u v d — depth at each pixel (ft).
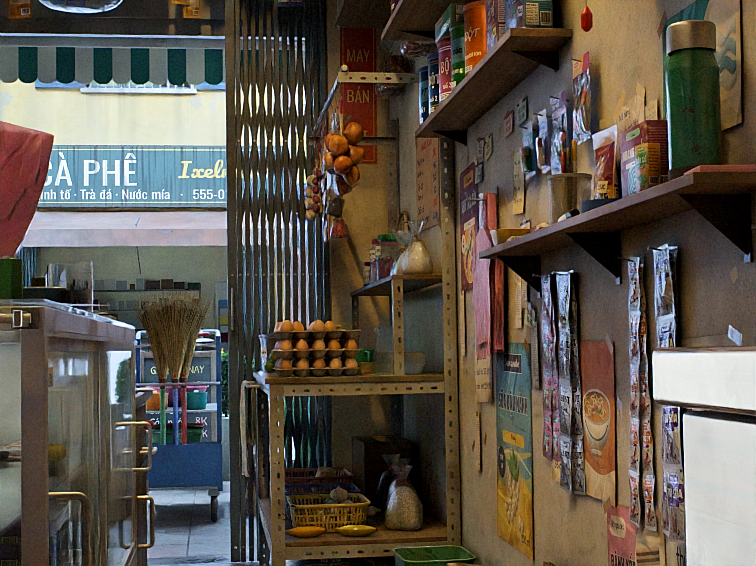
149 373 25.012
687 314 6.291
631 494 7.011
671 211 6.259
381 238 13.872
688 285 6.273
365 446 14.455
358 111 16.765
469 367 11.689
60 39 21.907
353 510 12.458
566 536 8.506
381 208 16.745
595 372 7.788
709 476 1.867
